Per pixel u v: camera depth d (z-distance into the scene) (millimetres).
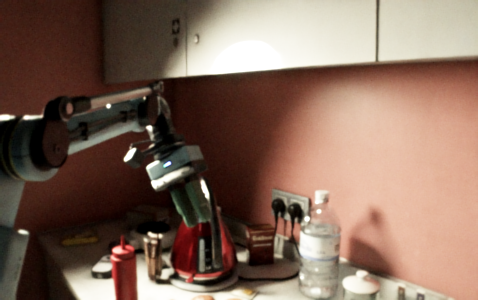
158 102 705
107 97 456
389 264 939
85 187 1525
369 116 950
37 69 1360
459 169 784
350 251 1033
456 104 776
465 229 783
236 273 1082
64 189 1473
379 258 961
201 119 1555
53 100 381
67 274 1091
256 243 1151
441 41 486
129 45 1270
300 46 684
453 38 473
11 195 391
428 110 827
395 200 913
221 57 872
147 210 1486
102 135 511
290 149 1180
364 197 983
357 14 583
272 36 737
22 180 395
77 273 1100
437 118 812
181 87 1656
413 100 852
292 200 1177
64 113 379
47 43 1370
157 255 1038
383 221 944
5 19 1273
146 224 1349
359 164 987
